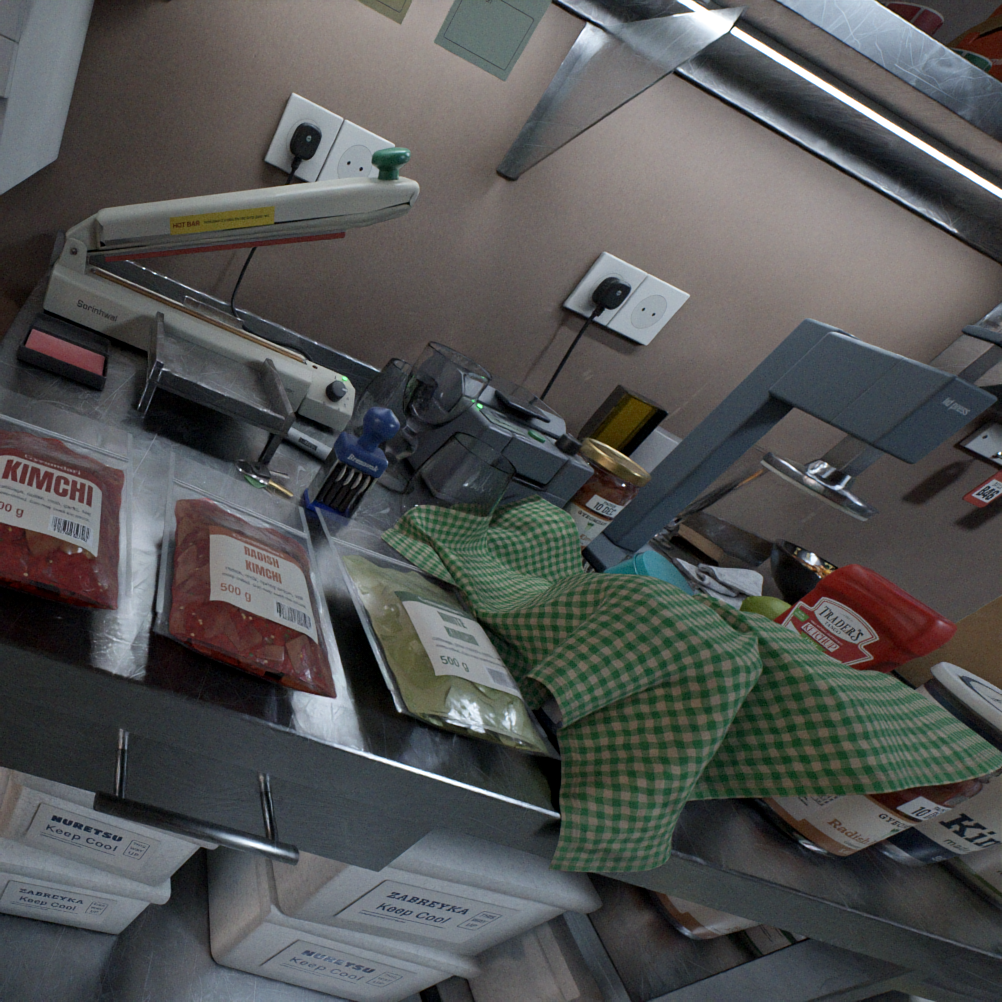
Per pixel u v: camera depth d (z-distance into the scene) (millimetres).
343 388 744
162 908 874
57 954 781
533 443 670
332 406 752
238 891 821
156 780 435
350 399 763
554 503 708
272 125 790
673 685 371
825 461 629
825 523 1073
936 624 498
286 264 886
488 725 373
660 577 624
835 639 548
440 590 498
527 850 400
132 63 762
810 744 385
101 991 768
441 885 650
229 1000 815
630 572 636
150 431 576
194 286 912
